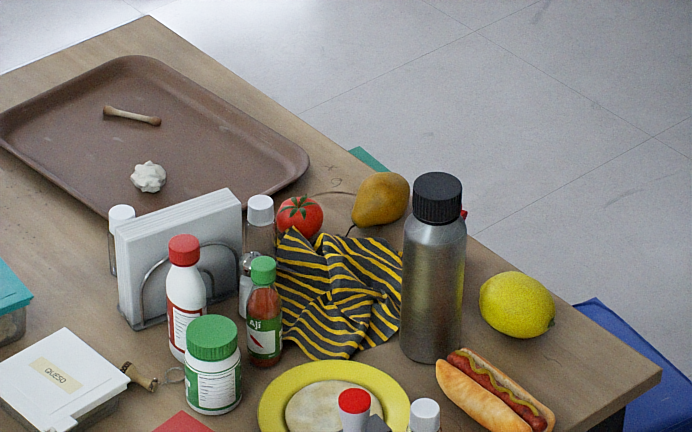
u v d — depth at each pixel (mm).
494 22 4154
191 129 2518
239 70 3986
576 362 2163
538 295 2157
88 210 2379
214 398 2065
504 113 3871
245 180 2428
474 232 3553
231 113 2525
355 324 2199
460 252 2071
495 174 3702
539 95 3926
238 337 2190
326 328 2198
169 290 2102
